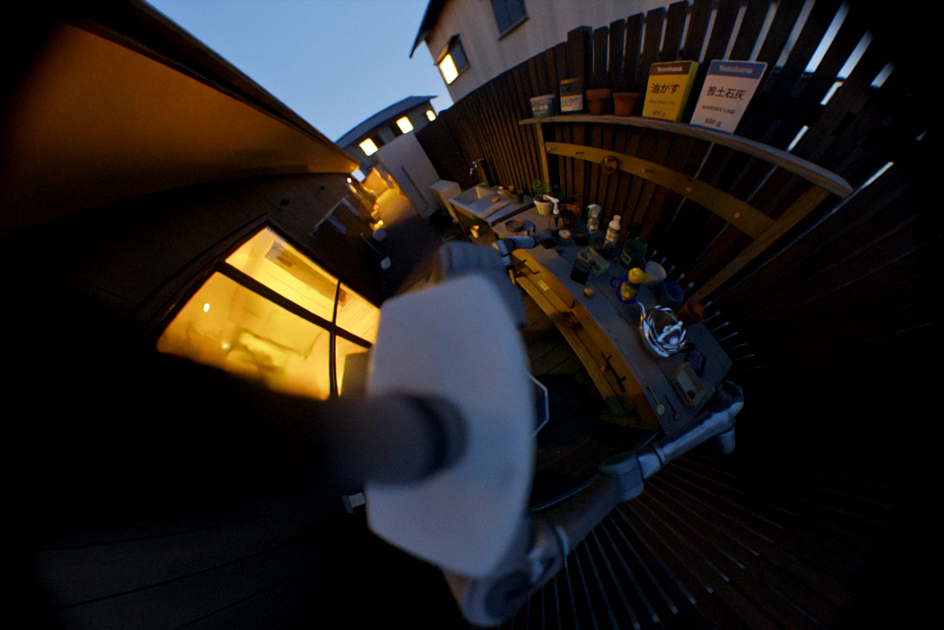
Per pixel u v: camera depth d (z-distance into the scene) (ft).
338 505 1.575
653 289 1.472
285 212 3.329
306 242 4.194
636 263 1.538
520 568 0.246
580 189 1.957
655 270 1.367
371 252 10.295
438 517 0.302
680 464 0.936
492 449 0.341
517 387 0.378
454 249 0.752
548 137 1.547
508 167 3.190
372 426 0.172
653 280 1.346
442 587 1.041
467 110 2.081
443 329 0.518
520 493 0.273
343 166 11.402
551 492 2.865
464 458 0.356
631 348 1.479
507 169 3.297
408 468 0.194
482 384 0.413
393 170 6.334
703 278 0.766
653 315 1.168
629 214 1.448
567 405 3.683
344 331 4.572
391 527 0.320
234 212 1.441
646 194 0.971
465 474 0.337
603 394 2.721
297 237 3.768
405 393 0.321
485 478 0.316
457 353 0.471
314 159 4.651
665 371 1.132
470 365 0.444
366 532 1.526
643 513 0.826
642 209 1.179
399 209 14.450
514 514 0.251
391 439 0.186
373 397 0.225
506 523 0.243
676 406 0.915
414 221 11.073
